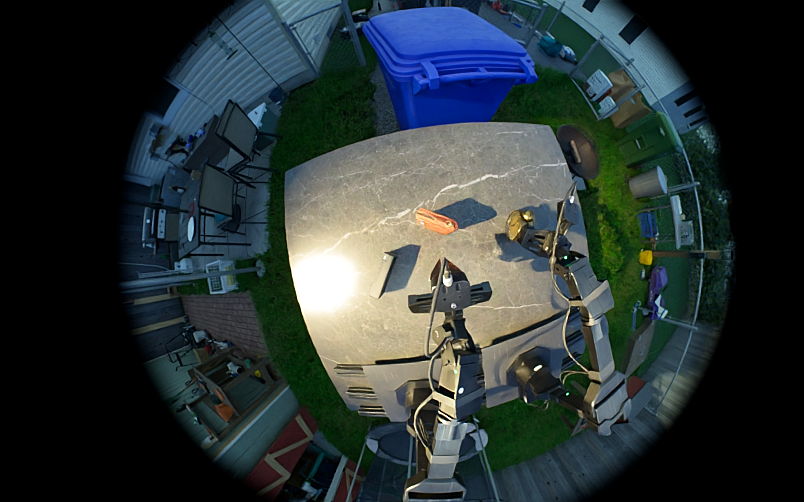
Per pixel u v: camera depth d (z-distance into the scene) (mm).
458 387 166
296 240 522
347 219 524
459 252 520
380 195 527
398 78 418
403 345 508
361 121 1389
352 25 751
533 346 461
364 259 520
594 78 1093
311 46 1074
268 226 1311
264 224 1384
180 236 659
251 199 1396
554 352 458
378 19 350
